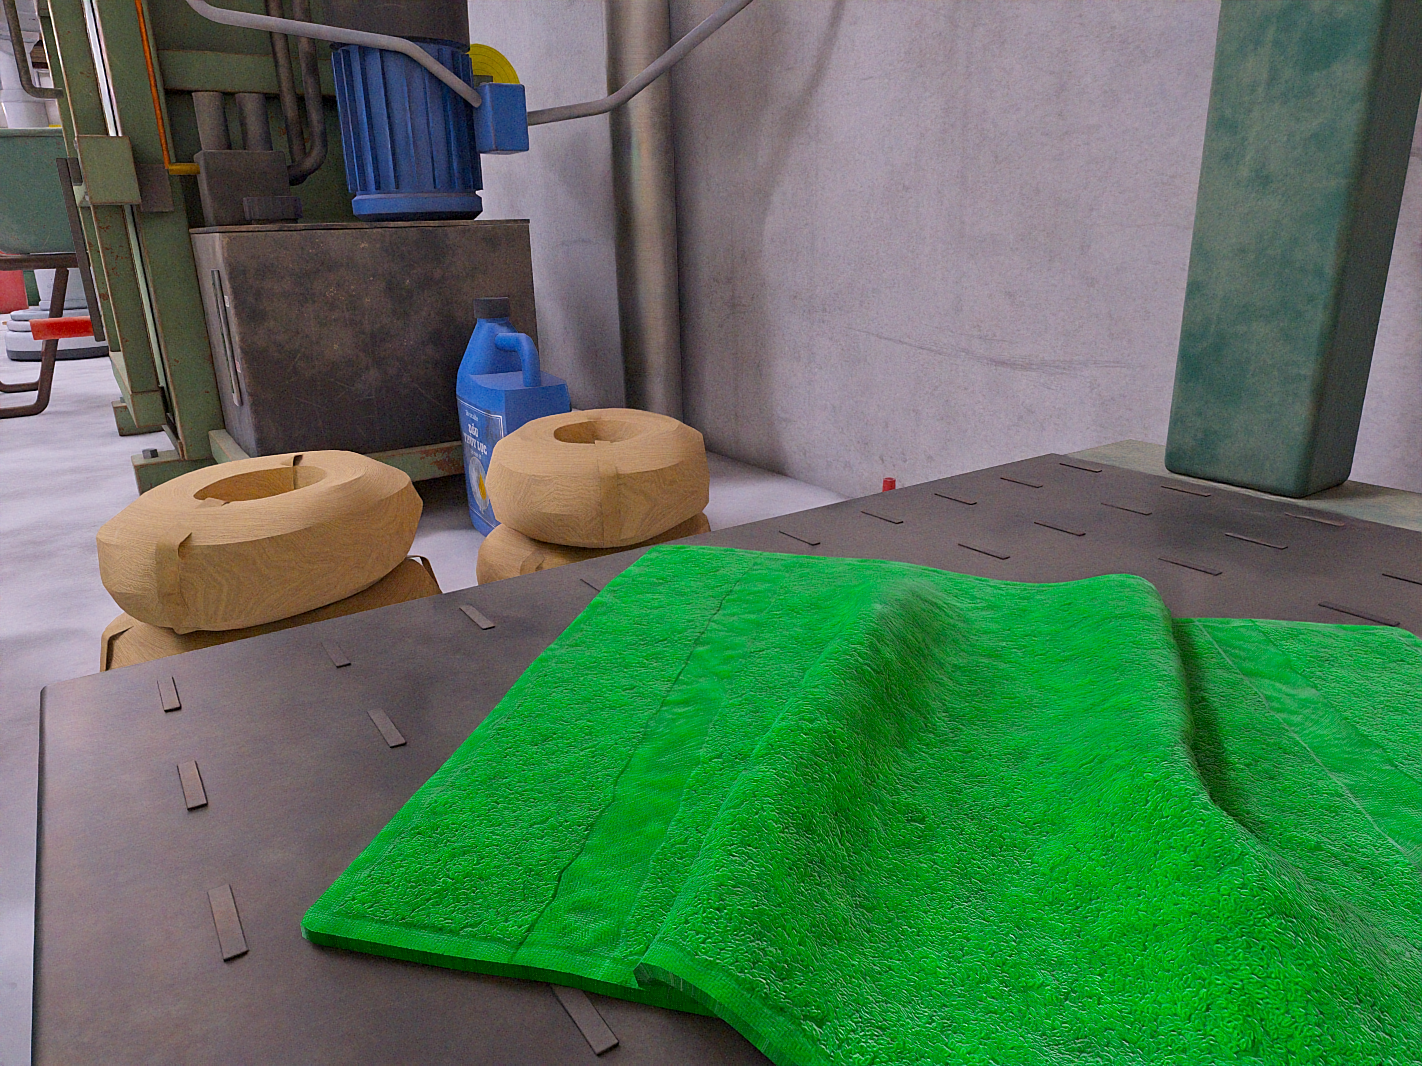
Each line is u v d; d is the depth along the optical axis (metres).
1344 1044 0.197
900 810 0.281
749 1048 0.211
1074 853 0.258
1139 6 0.847
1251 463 0.631
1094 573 0.483
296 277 1.094
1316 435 0.599
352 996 0.228
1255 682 0.358
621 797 0.297
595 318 1.843
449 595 0.477
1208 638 0.396
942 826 0.275
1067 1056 0.201
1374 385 0.750
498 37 1.964
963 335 1.089
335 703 0.371
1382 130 0.550
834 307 1.263
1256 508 0.581
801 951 0.219
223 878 0.271
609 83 1.422
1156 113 0.853
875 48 1.116
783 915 0.227
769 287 1.371
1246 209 0.602
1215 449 0.649
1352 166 0.549
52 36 1.660
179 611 0.648
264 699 0.375
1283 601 0.443
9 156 1.920
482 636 0.428
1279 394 0.607
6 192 1.953
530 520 0.821
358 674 0.395
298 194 1.407
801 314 1.323
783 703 0.348
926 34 1.050
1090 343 0.954
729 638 0.409
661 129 1.432
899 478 1.222
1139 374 0.916
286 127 1.282
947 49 1.030
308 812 0.301
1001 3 0.963
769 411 1.429
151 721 0.360
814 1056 0.195
